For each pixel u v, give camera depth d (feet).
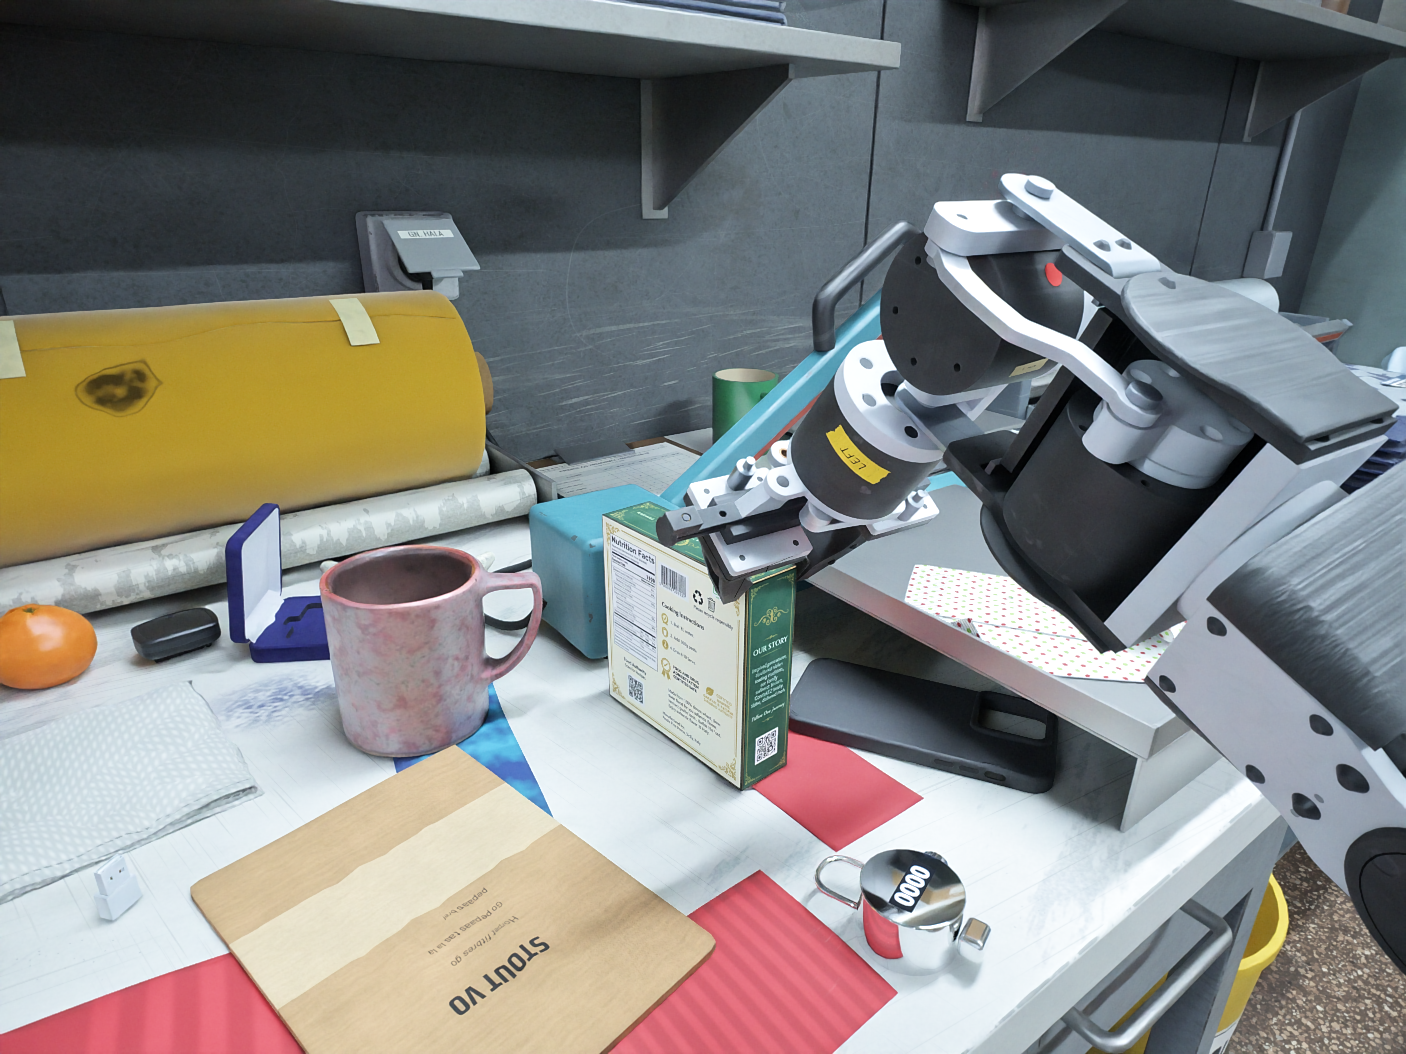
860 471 1.121
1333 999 4.529
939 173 4.262
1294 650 0.648
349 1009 1.162
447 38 2.254
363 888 1.356
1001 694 1.844
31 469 1.878
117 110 2.323
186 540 2.183
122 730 1.682
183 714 1.741
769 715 1.585
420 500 2.502
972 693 1.861
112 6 1.877
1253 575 0.666
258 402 2.120
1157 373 0.843
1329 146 6.727
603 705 1.858
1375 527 0.673
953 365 0.970
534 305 3.213
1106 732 1.432
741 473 1.231
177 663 1.981
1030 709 1.837
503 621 2.130
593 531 1.919
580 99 3.069
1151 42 4.949
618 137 3.200
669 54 2.482
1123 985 1.764
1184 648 0.750
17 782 1.555
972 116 4.255
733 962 1.258
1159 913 1.466
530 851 1.435
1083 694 1.452
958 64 4.106
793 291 3.942
